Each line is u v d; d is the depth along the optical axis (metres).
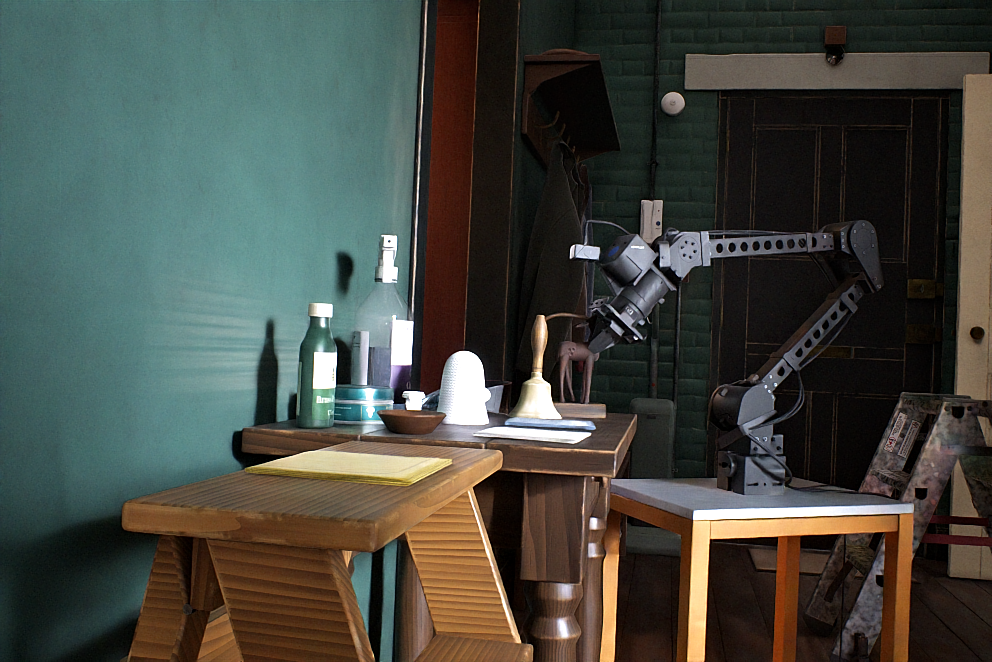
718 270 4.294
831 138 4.222
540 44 3.407
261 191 1.156
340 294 1.448
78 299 0.805
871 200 4.195
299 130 1.265
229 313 1.085
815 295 4.215
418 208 1.822
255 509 0.574
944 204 4.123
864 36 4.214
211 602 0.607
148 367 0.919
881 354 4.156
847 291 1.723
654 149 4.344
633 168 4.388
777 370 1.689
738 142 4.296
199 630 0.639
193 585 0.610
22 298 0.734
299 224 1.278
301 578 0.576
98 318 0.835
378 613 1.706
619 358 4.375
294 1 1.231
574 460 1.021
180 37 0.953
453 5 3.086
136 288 0.893
